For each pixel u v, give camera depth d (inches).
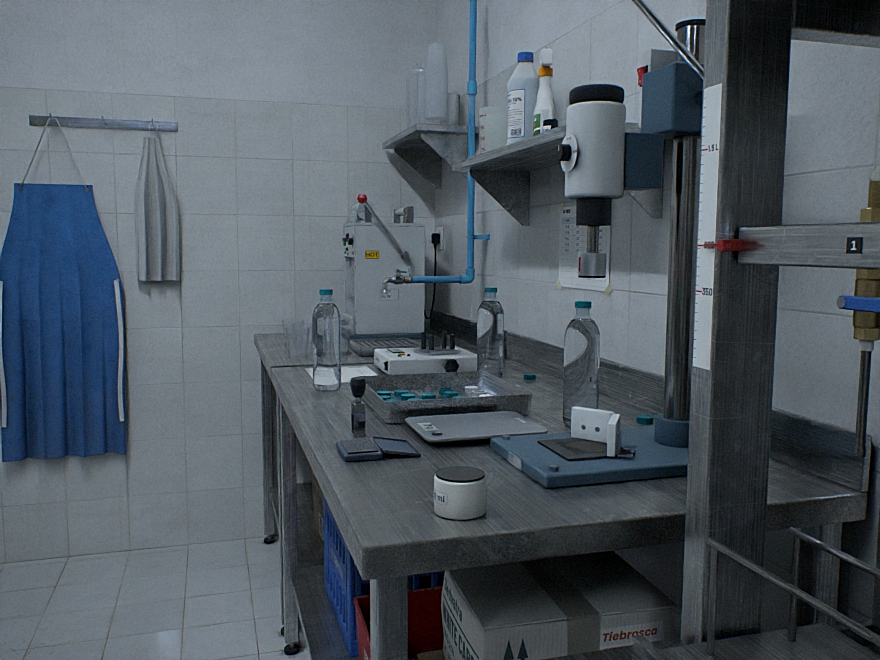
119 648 84.93
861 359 26.59
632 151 44.12
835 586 42.11
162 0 105.77
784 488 41.69
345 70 113.77
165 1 105.89
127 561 108.32
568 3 74.30
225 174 110.44
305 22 111.45
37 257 102.78
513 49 87.79
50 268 103.85
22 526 107.64
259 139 111.27
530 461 43.89
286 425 80.90
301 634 88.16
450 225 112.21
